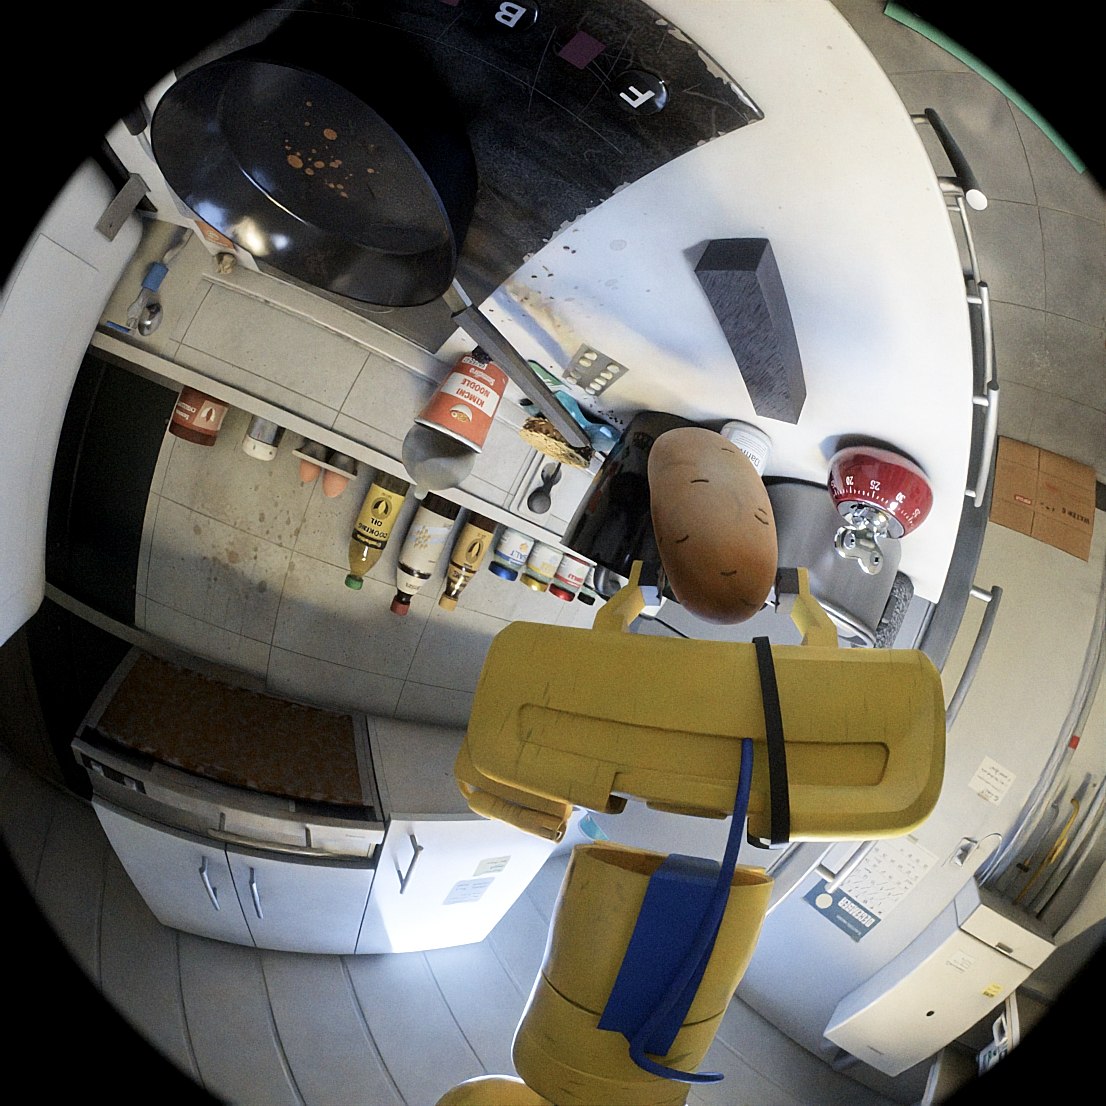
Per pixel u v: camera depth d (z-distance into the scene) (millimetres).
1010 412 555
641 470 328
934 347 93
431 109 55
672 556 164
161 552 366
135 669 310
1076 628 386
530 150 88
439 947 648
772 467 325
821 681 114
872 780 87
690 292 160
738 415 269
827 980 520
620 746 126
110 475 260
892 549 270
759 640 133
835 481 214
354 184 110
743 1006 627
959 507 173
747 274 104
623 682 139
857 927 584
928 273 64
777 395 174
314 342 359
